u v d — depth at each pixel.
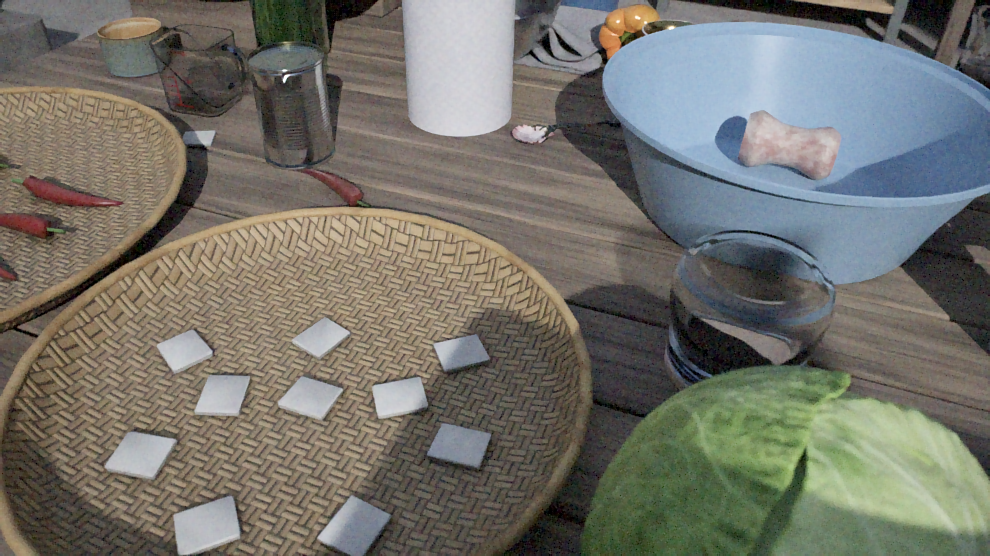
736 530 0.277
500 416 0.525
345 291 0.630
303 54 0.769
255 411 0.524
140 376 0.549
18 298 0.616
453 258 0.641
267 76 0.733
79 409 0.515
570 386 0.515
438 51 0.802
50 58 1.027
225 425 0.514
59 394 0.516
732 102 0.839
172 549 0.439
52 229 0.672
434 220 0.646
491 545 0.402
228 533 0.442
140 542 0.440
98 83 0.963
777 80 0.829
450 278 0.635
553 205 0.748
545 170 0.807
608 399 0.545
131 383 0.543
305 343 0.572
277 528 0.451
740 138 0.851
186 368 0.554
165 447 0.492
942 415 0.536
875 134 0.788
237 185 0.769
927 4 2.578
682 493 0.299
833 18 2.560
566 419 0.495
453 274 0.637
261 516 0.458
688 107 0.826
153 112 0.803
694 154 0.824
